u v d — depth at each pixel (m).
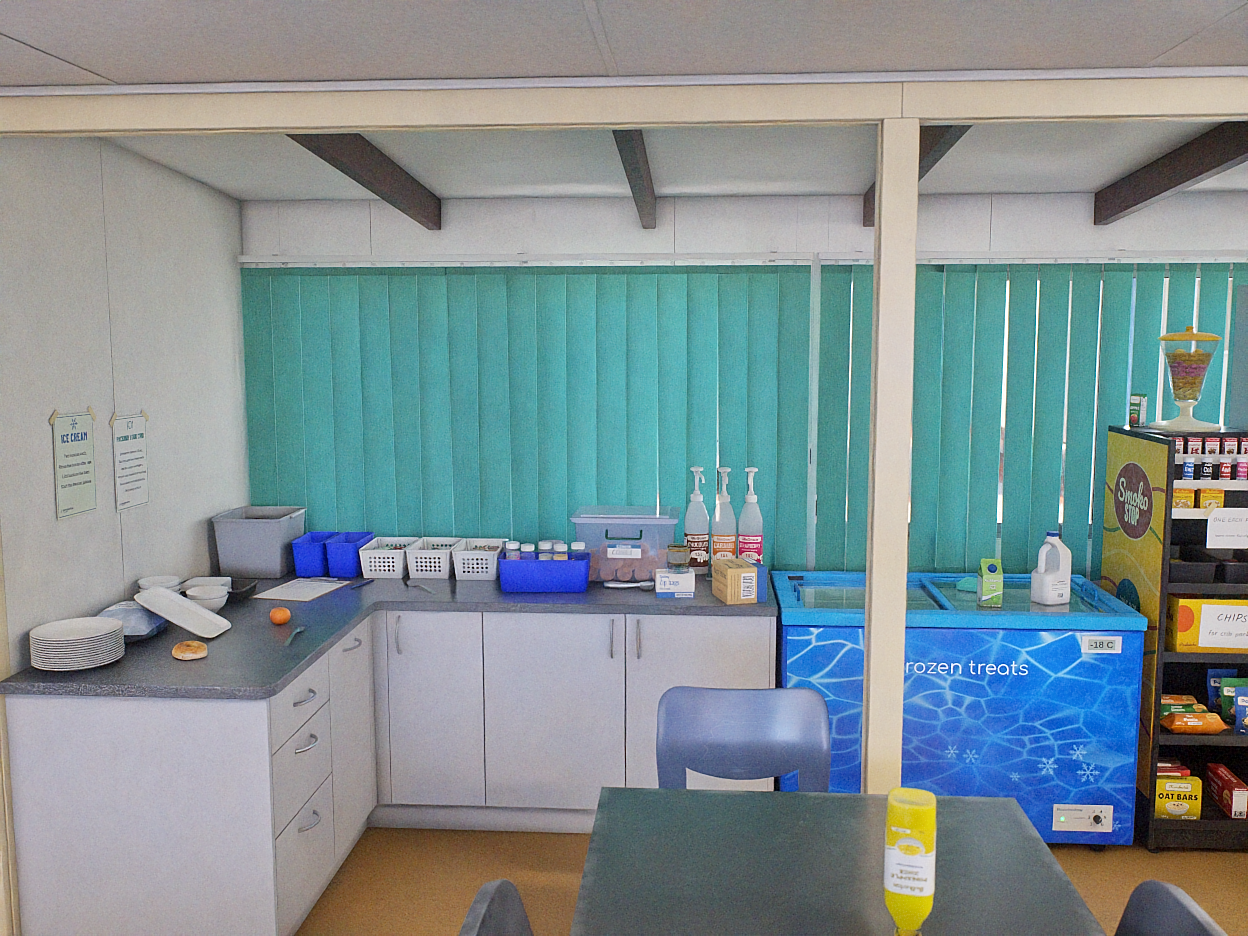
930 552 4.340
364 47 2.317
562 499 4.405
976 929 1.886
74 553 3.263
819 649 3.671
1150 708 3.691
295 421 4.437
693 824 2.288
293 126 2.656
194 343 4.027
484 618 3.779
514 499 4.395
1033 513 4.263
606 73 2.553
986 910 1.947
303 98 2.646
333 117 2.646
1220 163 3.183
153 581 3.643
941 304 4.229
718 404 4.289
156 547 3.755
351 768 3.594
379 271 4.340
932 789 3.701
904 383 2.628
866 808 2.364
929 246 4.263
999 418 4.258
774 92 2.571
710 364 4.303
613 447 4.360
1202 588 3.609
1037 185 4.063
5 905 2.949
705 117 2.588
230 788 2.917
